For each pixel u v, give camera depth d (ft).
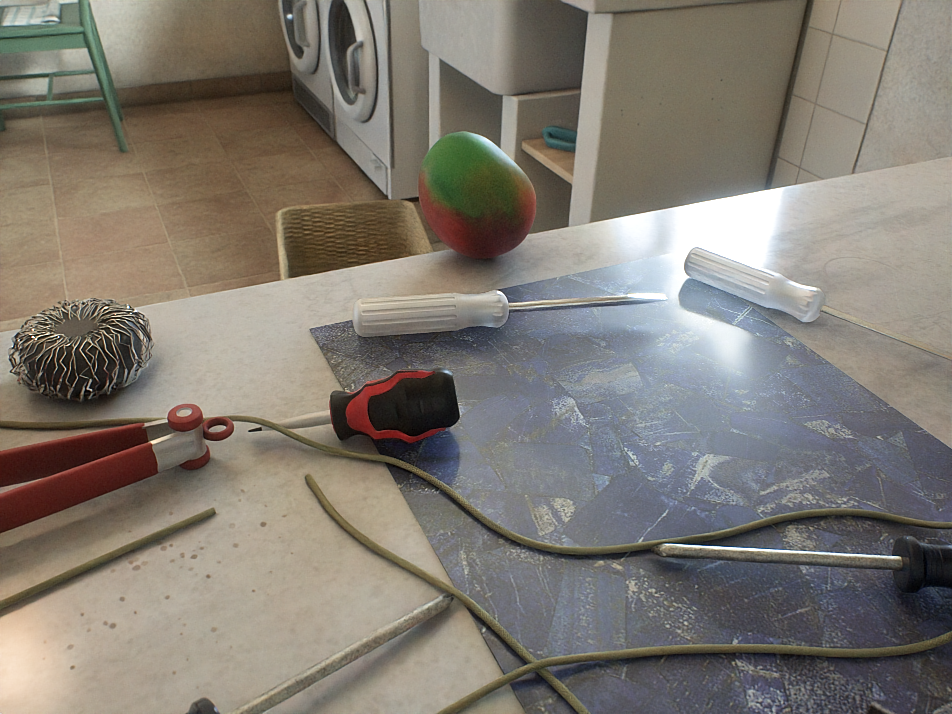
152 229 8.770
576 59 7.102
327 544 1.235
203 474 1.352
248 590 1.162
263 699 0.977
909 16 5.475
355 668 1.064
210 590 1.160
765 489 1.348
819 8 6.085
